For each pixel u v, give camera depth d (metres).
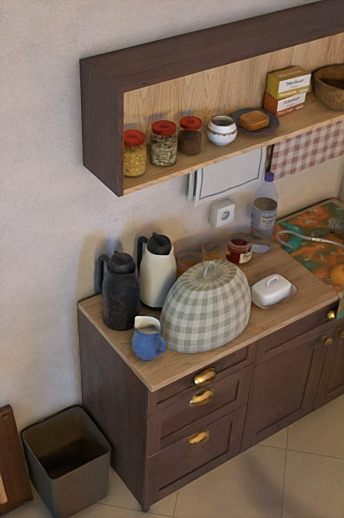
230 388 2.650
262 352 2.625
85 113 2.166
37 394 2.768
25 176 2.197
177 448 2.649
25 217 2.281
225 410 2.699
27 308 2.496
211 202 2.742
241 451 2.952
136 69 2.049
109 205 2.455
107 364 2.558
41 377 2.728
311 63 2.616
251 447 3.132
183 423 2.595
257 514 2.893
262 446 3.138
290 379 2.876
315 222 3.003
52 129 2.161
